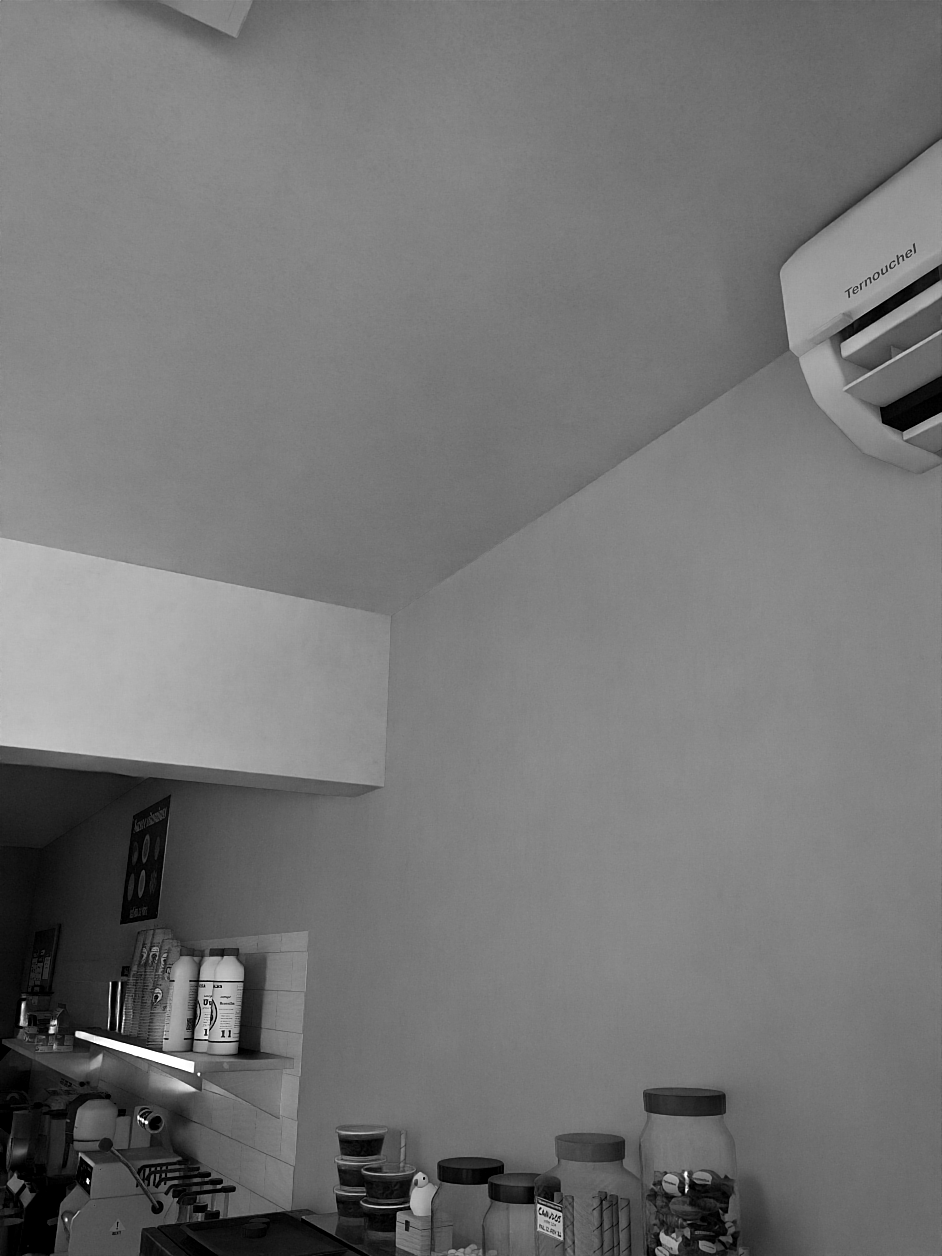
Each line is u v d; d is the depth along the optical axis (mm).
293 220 1189
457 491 1853
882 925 1132
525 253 1241
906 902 1111
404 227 1199
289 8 928
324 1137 2296
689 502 1562
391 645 2461
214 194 1150
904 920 1109
